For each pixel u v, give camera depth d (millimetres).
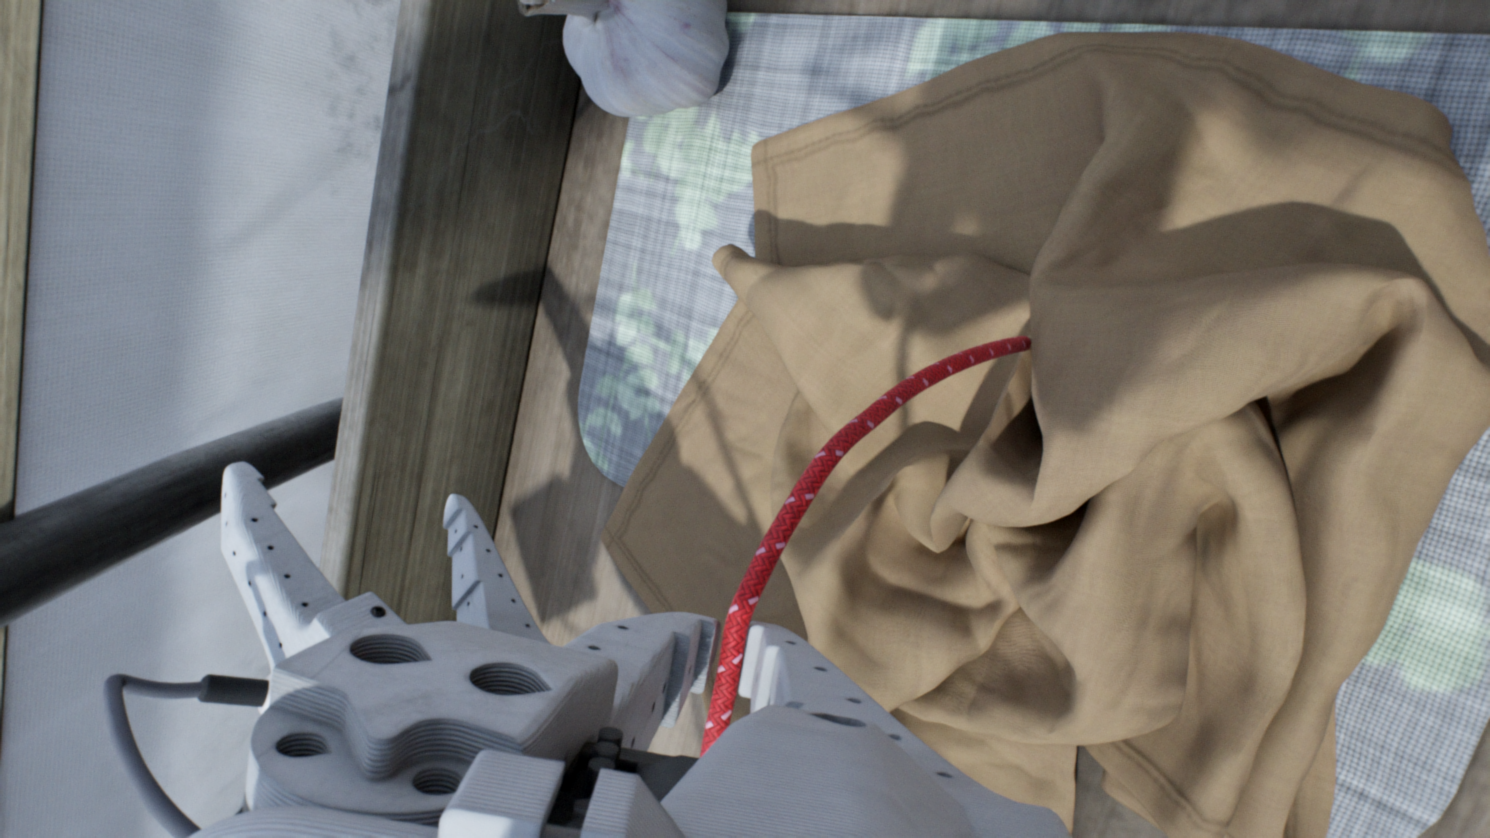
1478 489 176
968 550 225
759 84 295
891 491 243
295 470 842
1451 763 180
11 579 539
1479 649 176
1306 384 190
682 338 320
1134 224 208
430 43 309
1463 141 177
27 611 565
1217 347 166
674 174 322
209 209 734
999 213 239
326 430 889
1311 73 192
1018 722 206
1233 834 197
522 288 370
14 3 495
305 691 63
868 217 265
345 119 888
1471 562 177
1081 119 222
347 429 346
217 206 743
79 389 634
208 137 700
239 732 981
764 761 63
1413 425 163
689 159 317
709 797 58
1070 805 226
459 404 366
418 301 338
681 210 320
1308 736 182
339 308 951
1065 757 226
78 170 585
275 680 64
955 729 252
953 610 232
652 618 131
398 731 59
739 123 301
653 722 121
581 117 359
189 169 699
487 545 293
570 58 298
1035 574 196
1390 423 163
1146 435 168
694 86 284
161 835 898
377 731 58
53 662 677
